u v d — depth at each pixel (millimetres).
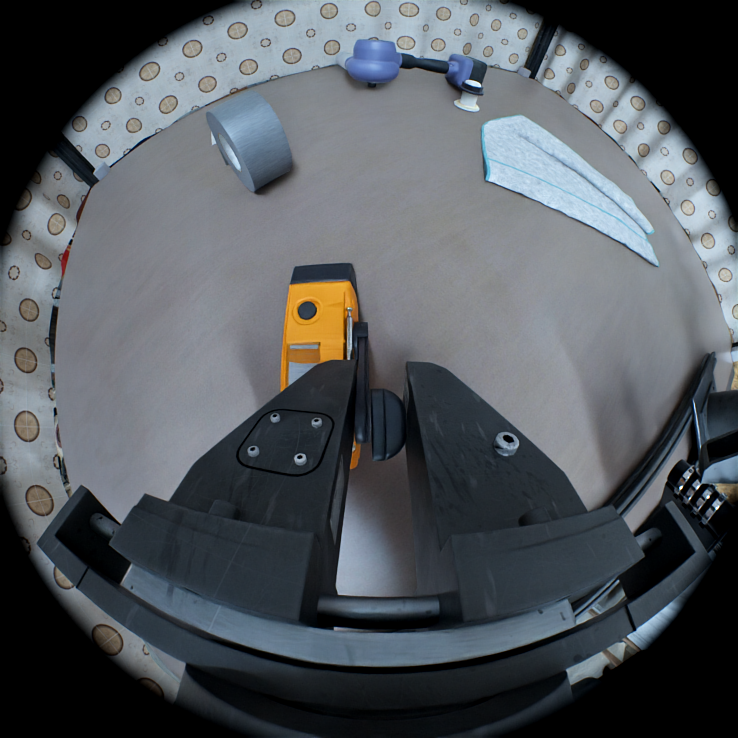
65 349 182
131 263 201
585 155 258
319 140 232
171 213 213
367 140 232
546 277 200
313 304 129
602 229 210
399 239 202
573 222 217
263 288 193
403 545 159
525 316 191
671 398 179
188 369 180
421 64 229
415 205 210
